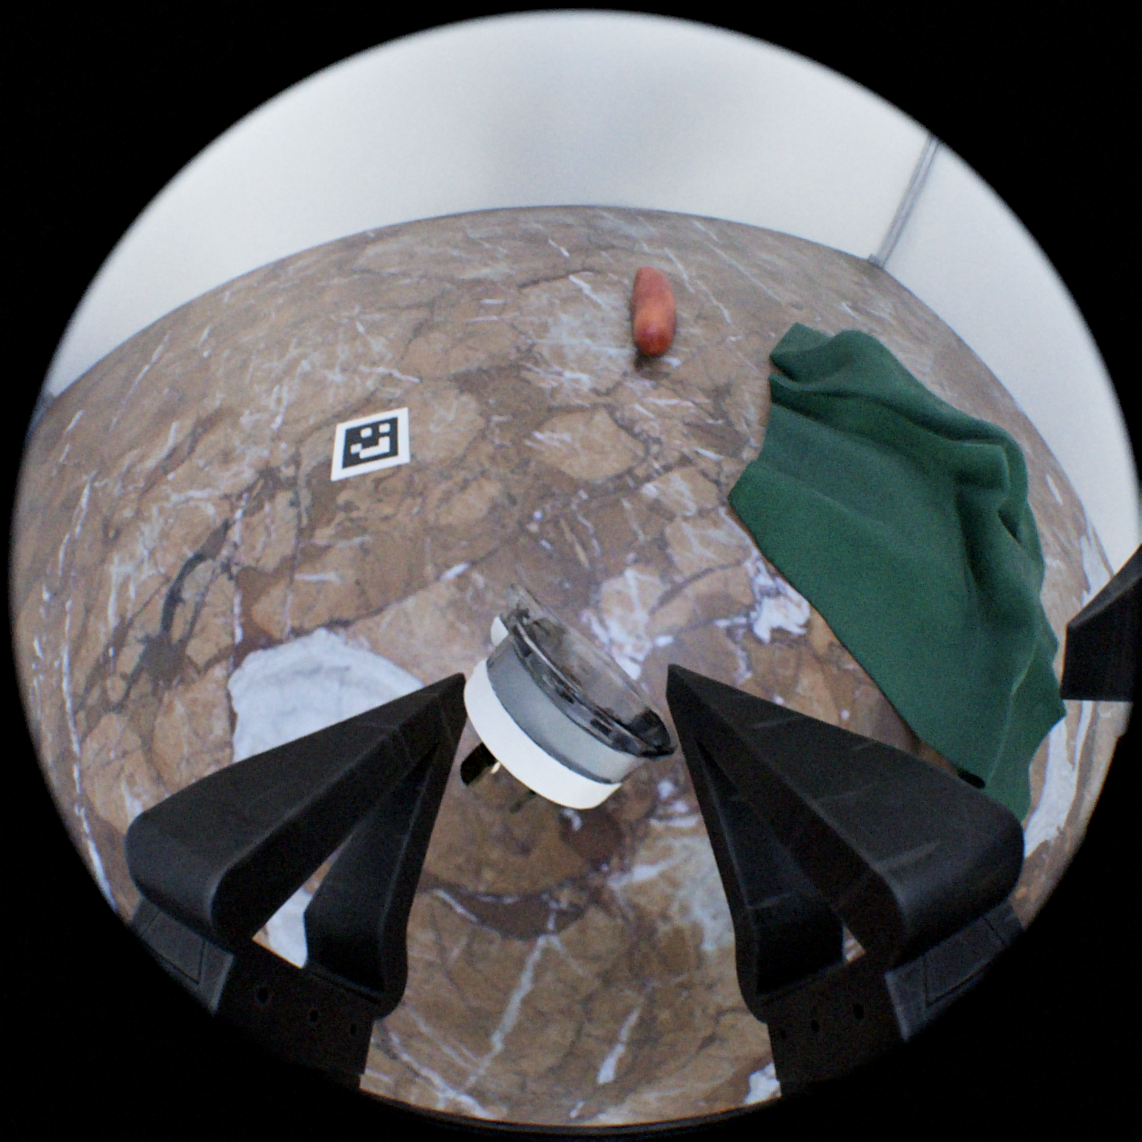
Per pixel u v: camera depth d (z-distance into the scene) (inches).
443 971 3.75
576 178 13.98
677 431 8.08
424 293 10.13
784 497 6.53
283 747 2.02
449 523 6.69
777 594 6.64
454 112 9.32
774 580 6.75
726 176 14.51
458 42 5.89
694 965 4.01
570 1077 2.97
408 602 6.04
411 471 7.10
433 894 4.28
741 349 9.92
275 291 10.69
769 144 12.36
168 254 8.49
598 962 4.02
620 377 8.70
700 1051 3.22
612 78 8.91
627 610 6.29
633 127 11.61
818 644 6.30
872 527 6.28
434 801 2.92
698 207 16.39
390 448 7.30
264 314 9.87
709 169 14.10
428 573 6.27
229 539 6.19
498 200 14.23
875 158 11.85
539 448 7.54
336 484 6.87
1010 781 4.80
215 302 10.82
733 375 9.26
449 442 7.46
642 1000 3.73
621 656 5.97
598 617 6.21
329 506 6.66
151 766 4.16
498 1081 2.83
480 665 3.50
